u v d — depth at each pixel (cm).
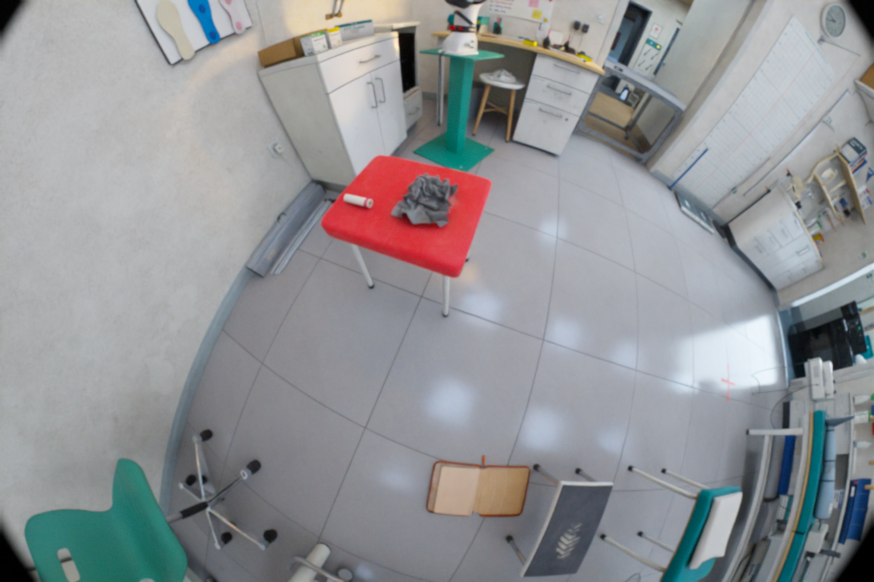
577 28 77.7
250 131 65.3
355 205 51.5
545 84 96.5
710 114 67.1
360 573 40.0
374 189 54.1
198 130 43.7
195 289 65.4
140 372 39.3
